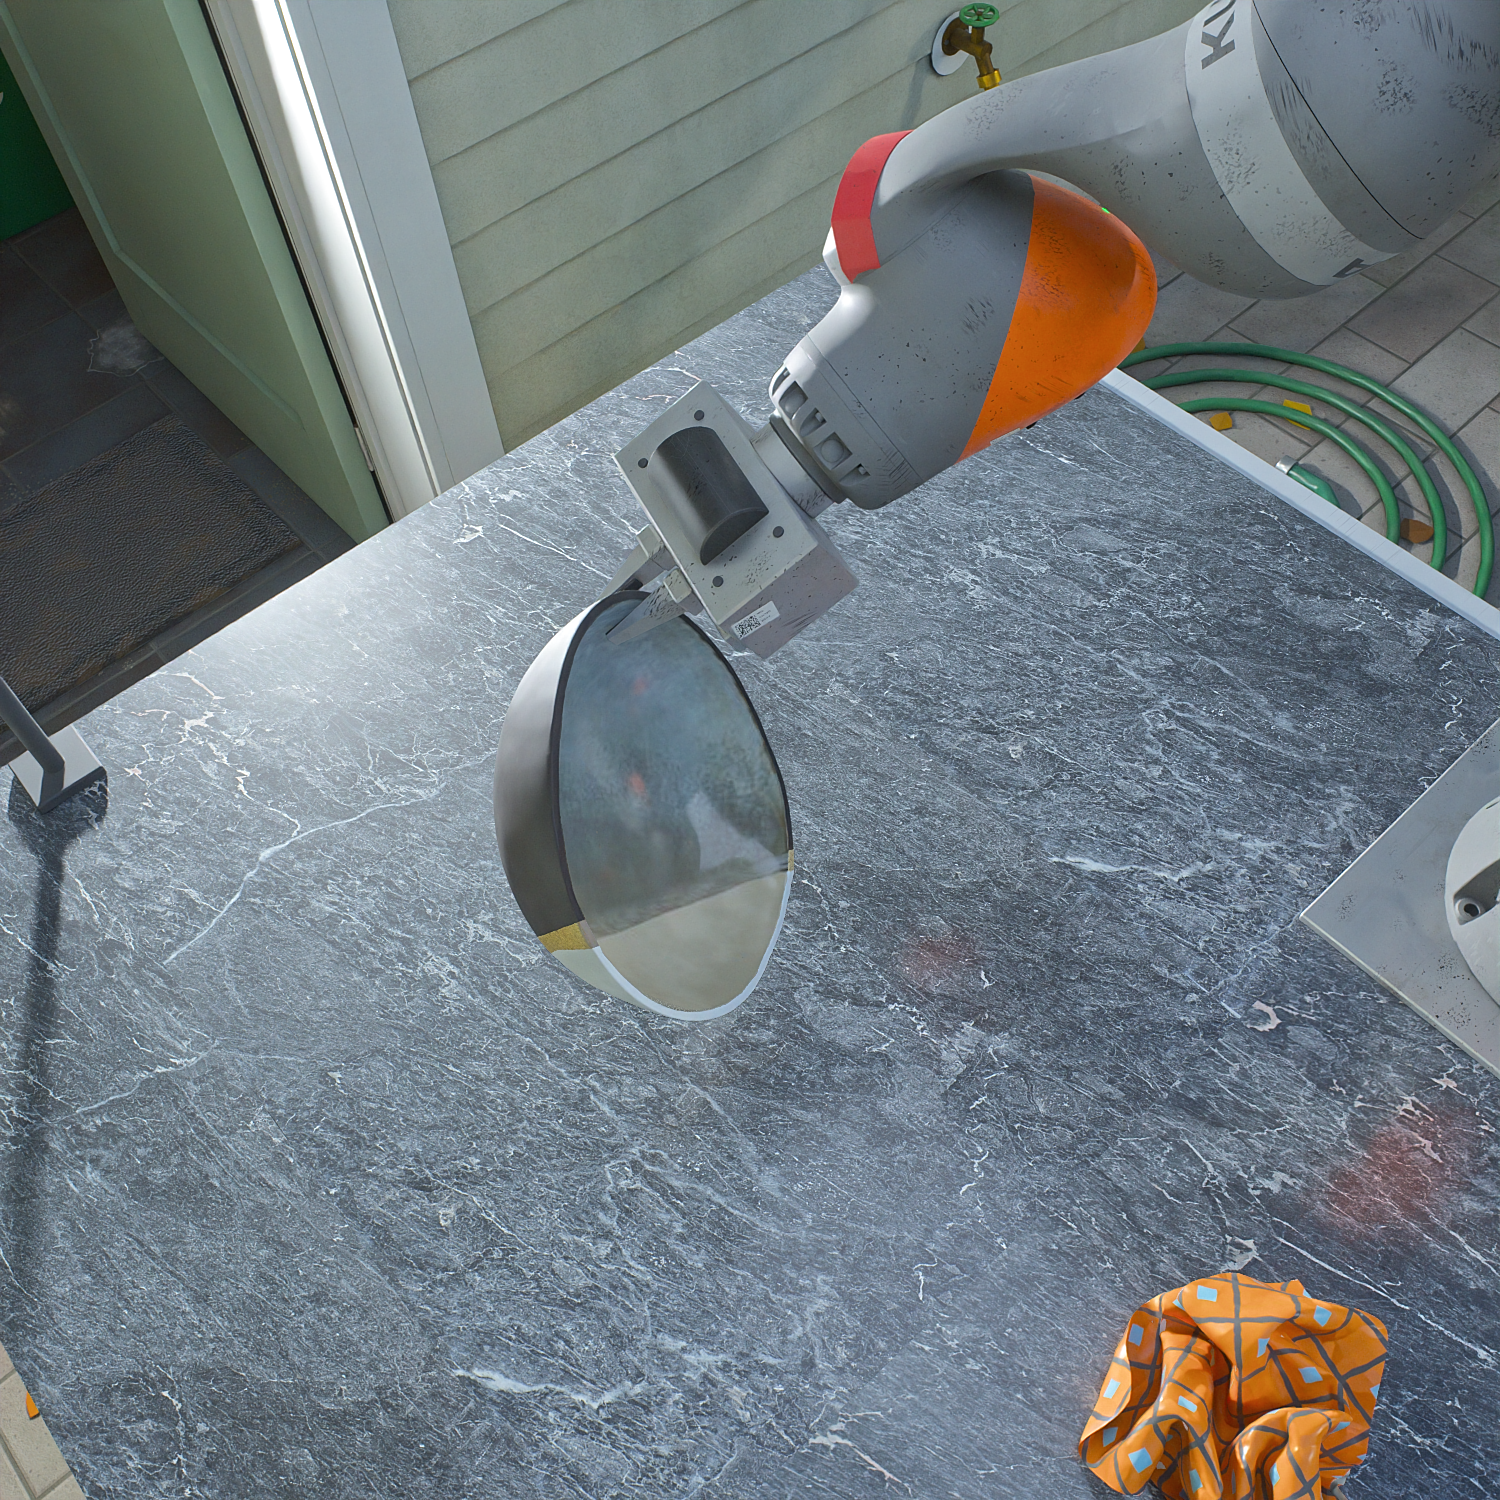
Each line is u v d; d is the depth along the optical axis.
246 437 2.638
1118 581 1.256
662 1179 0.980
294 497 2.543
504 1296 0.941
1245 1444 0.807
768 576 0.771
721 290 2.271
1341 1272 0.921
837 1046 1.028
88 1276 0.961
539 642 1.251
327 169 1.681
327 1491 0.879
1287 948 1.052
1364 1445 0.858
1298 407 2.532
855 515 1.316
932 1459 0.873
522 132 1.835
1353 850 1.094
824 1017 1.041
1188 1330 0.900
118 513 2.536
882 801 1.142
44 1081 1.043
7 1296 0.955
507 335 2.024
